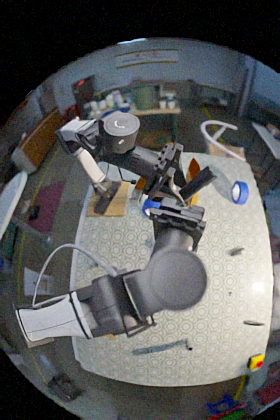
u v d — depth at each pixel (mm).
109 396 921
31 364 813
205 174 298
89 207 707
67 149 356
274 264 985
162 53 1070
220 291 585
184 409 850
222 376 440
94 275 611
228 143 2122
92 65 984
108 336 517
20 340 998
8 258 1510
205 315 555
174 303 115
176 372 466
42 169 2107
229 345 502
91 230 677
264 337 495
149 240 658
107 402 850
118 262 629
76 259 636
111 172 787
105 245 653
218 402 788
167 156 242
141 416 752
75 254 643
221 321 543
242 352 481
